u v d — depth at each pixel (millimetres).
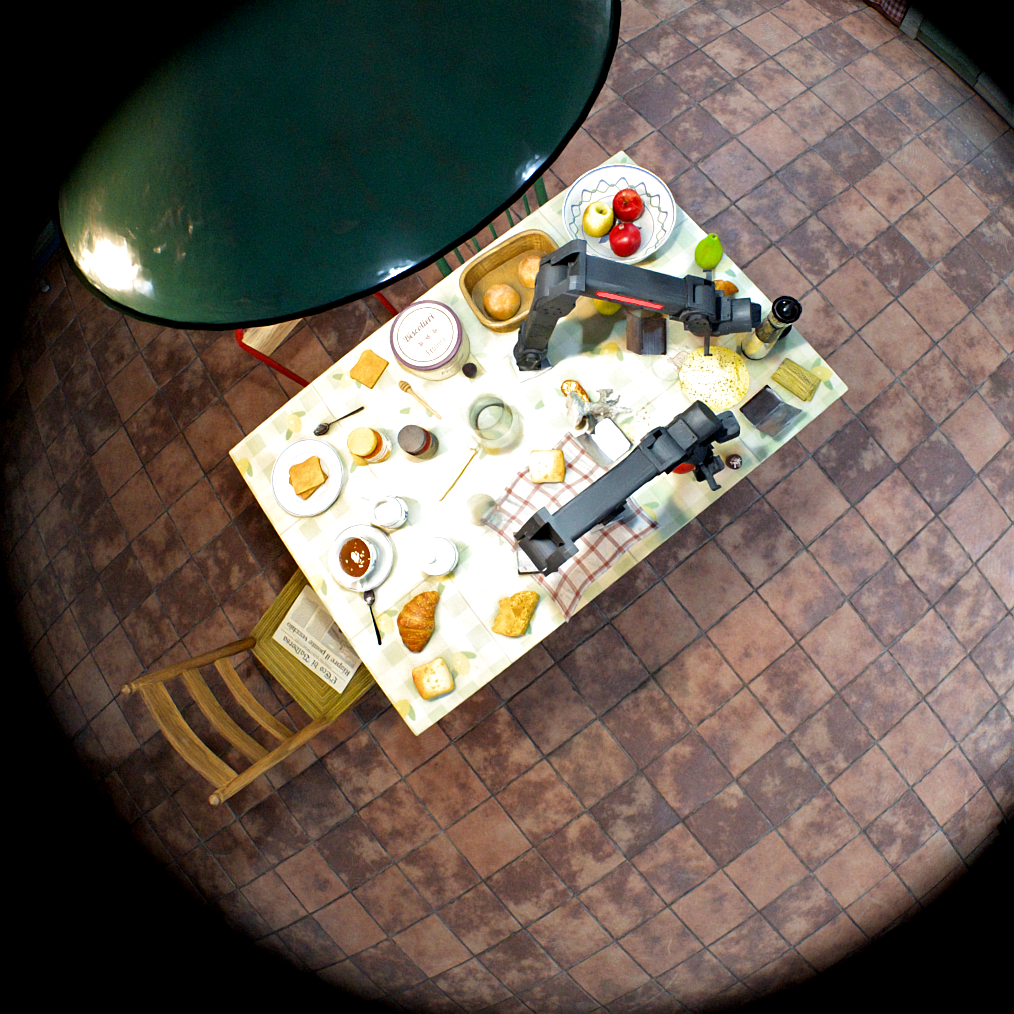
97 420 2115
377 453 1142
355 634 1143
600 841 1742
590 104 220
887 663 1767
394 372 1227
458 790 1799
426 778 1812
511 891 1732
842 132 2082
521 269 1195
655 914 1690
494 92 193
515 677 1847
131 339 2161
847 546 1838
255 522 1993
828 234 2015
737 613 1830
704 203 2067
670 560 1872
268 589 1951
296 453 1197
